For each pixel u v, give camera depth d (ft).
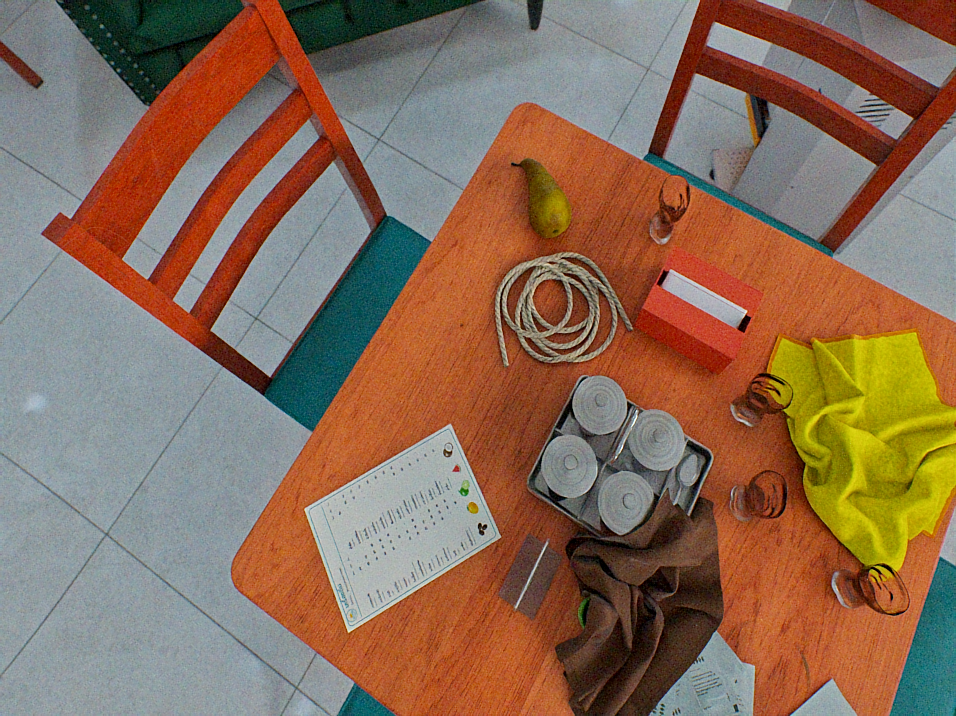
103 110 6.176
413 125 6.026
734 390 2.645
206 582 4.859
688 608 2.384
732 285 2.572
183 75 2.616
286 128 3.142
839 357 2.619
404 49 6.287
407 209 5.764
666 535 2.358
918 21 2.869
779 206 4.632
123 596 4.848
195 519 5.001
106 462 5.157
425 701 2.338
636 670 2.261
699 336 2.512
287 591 2.466
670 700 2.233
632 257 2.840
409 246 3.979
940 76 3.517
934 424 2.537
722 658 2.263
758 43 6.172
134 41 4.898
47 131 6.119
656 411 2.363
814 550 2.451
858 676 2.320
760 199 4.860
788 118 4.332
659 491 2.523
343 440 2.633
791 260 2.810
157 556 4.927
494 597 2.434
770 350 2.692
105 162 6.002
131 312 5.541
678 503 2.507
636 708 2.260
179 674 4.674
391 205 5.781
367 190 3.790
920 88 3.002
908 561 2.430
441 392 2.681
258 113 6.115
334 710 4.572
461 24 6.355
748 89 3.526
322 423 2.658
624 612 2.256
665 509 2.348
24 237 5.789
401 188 5.830
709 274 2.589
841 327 2.712
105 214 2.512
